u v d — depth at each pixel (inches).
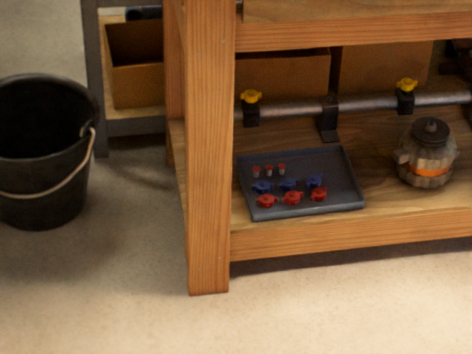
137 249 98.52
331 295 96.36
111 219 101.10
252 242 94.22
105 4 96.06
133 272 96.39
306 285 97.00
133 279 95.77
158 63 103.58
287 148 101.27
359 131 104.07
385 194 97.67
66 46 120.68
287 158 100.00
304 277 97.70
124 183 104.90
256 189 95.97
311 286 96.96
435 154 96.03
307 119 104.75
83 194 100.05
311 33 80.92
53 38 121.59
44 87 100.12
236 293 95.58
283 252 95.96
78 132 101.32
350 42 82.30
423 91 112.34
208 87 80.15
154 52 111.54
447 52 116.83
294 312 94.51
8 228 99.11
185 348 90.54
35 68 117.22
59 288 94.27
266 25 79.51
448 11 80.39
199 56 78.13
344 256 100.10
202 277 93.49
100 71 100.48
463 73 113.11
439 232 98.95
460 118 106.93
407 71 110.74
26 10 125.20
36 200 95.55
